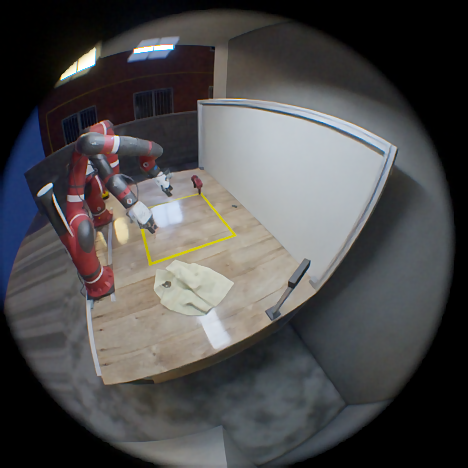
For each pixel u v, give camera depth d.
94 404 0.722
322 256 0.800
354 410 0.610
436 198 0.246
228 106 1.045
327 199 0.674
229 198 1.454
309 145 0.645
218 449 0.379
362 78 0.302
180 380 1.132
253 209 1.268
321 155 0.612
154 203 1.382
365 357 0.705
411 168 0.330
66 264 1.855
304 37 0.346
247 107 0.884
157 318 0.728
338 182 0.589
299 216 0.875
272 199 1.036
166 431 0.729
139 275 0.888
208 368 1.236
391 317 0.545
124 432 0.597
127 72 2.629
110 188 0.675
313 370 1.168
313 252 0.854
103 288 0.764
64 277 1.697
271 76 0.751
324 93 0.541
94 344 0.574
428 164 0.235
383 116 0.340
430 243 0.316
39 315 1.182
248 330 0.713
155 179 0.979
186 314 0.752
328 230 0.722
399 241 0.487
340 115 0.542
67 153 2.429
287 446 0.592
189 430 0.773
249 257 1.014
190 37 0.684
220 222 1.226
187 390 1.070
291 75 0.629
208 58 3.290
